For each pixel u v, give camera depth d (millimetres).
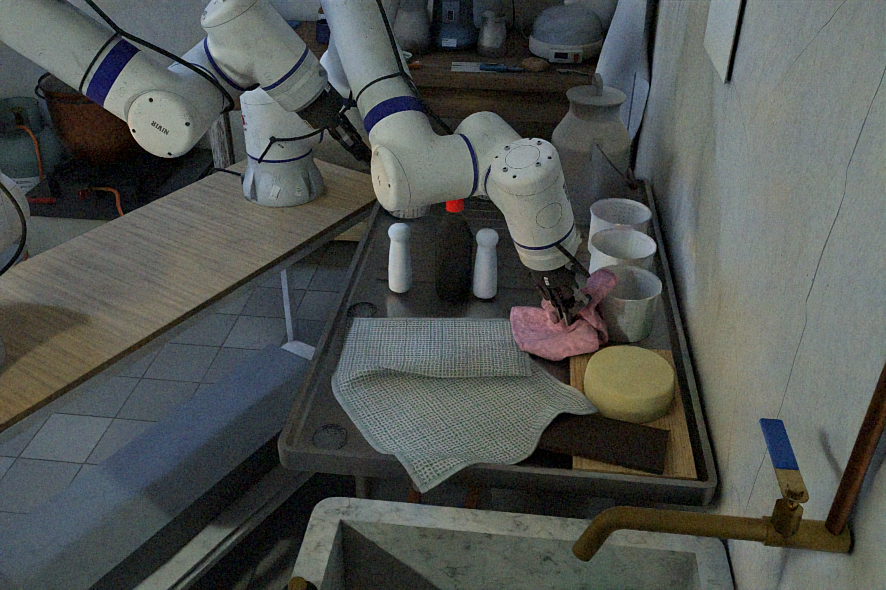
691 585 1080
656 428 1210
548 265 1276
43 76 3077
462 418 1266
